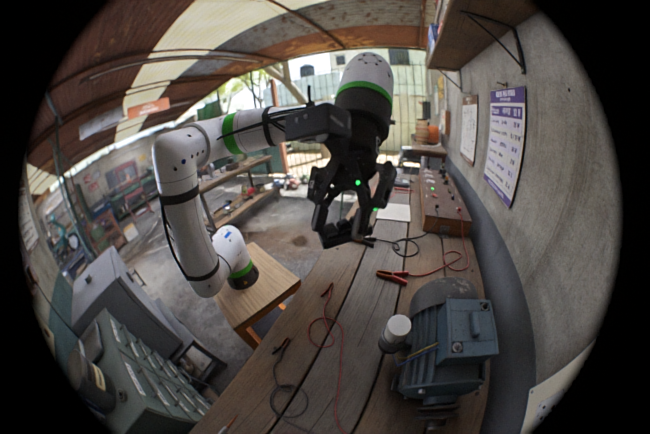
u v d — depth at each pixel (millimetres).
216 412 193
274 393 255
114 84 929
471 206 681
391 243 641
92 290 292
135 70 1021
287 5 966
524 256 248
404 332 235
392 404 212
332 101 394
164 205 320
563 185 121
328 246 242
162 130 4694
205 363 785
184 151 303
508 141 326
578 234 76
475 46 299
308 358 332
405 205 851
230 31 1239
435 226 641
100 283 336
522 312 195
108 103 1222
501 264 354
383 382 261
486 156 513
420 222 727
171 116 4389
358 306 442
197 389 625
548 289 134
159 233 2560
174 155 286
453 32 271
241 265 679
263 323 967
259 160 2429
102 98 936
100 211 2938
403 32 1455
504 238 363
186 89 2912
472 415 116
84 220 2109
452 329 180
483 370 131
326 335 383
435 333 218
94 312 243
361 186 231
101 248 2013
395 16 1088
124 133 3039
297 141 215
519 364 121
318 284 523
